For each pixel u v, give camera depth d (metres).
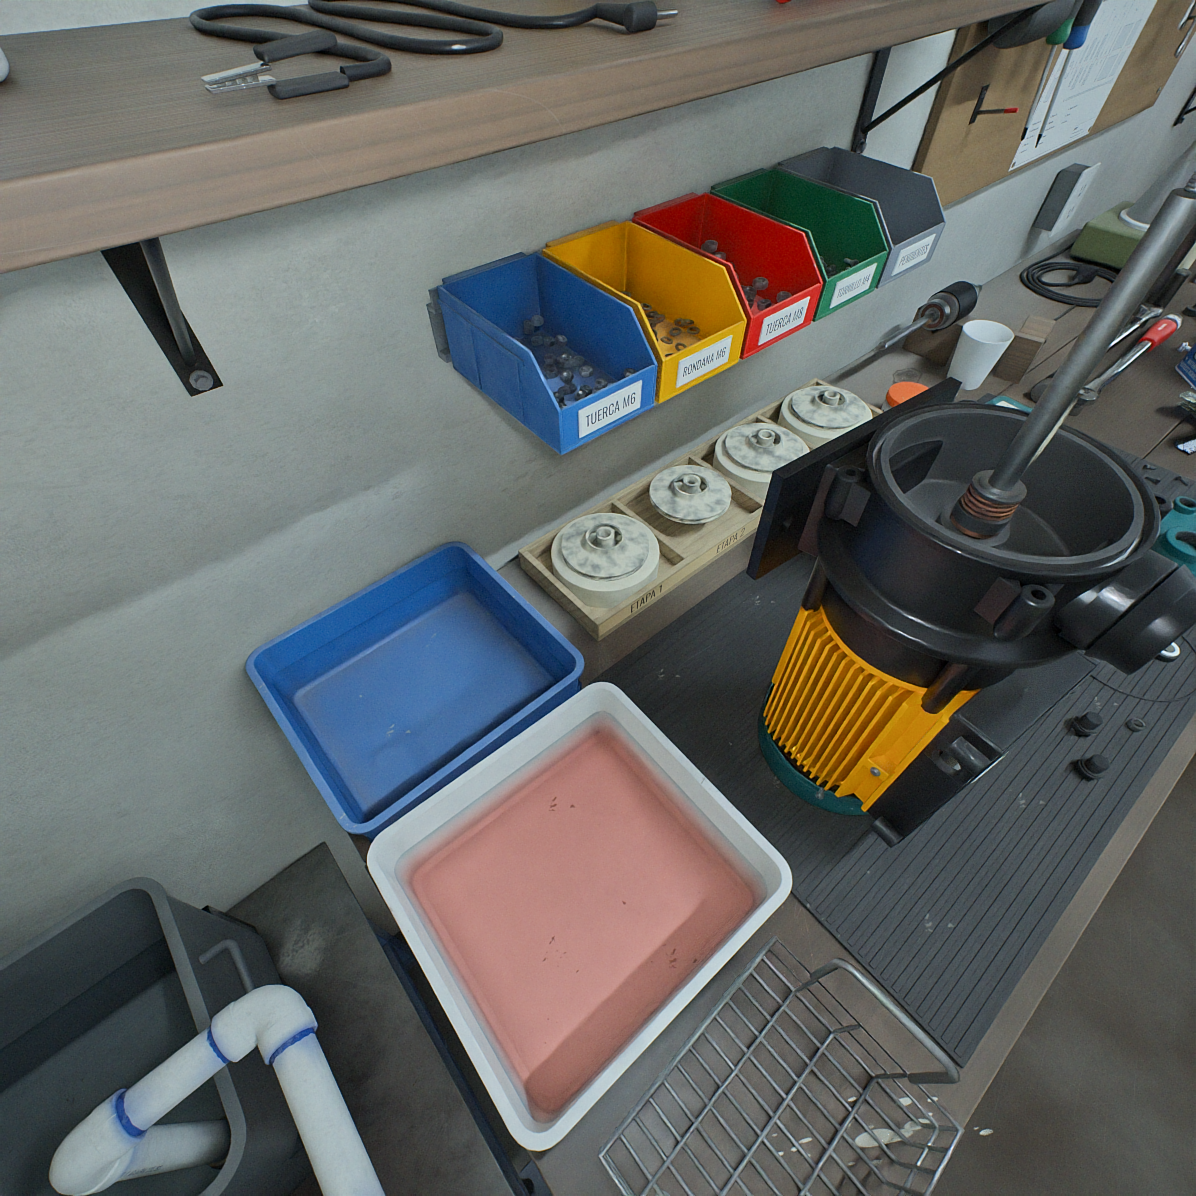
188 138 0.206
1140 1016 1.247
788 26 0.324
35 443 0.415
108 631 0.524
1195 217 0.248
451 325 0.525
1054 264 1.353
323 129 0.220
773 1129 0.457
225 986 0.665
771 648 0.722
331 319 0.490
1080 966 1.300
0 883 0.606
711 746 0.644
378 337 0.523
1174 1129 1.141
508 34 0.312
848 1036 0.491
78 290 0.384
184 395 0.455
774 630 0.739
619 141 0.562
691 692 0.684
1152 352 1.133
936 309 1.040
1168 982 1.283
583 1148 0.451
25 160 0.191
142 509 0.483
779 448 0.869
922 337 1.117
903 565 0.353
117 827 0.658
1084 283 1.309
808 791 0.571
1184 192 0.246
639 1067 0.480
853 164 0.720
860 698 0.442
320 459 0.555
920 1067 0.479
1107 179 1.434
